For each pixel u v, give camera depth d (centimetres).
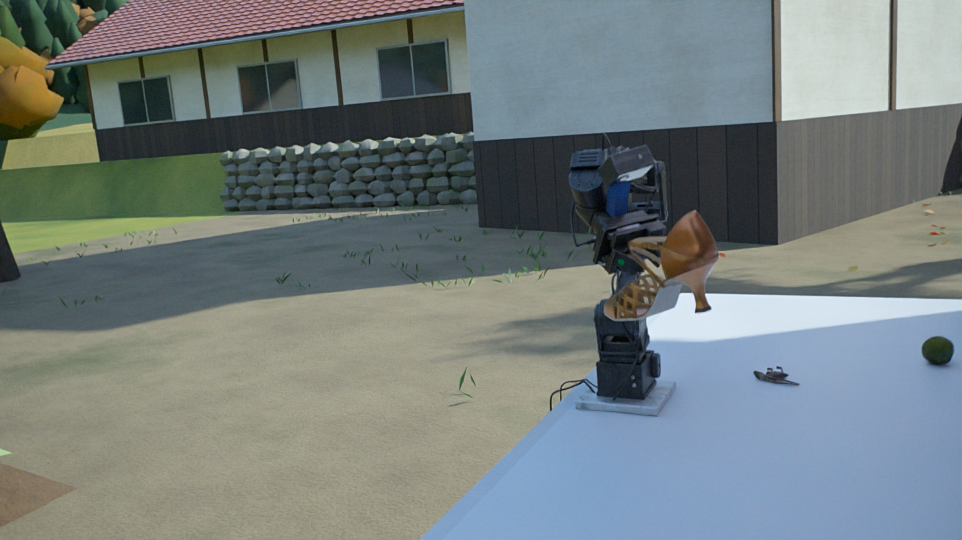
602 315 138.2
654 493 108.5
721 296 221.7
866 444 118.7
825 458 115.1
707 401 141.6
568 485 112.9
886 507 99.9
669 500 106.1
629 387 141.1
